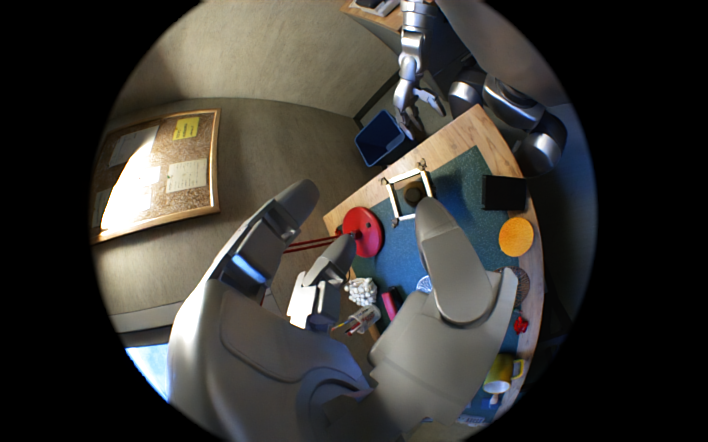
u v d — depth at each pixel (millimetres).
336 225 593
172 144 332
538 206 396
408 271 381
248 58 413
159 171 285
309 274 104
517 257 166
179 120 358
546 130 85
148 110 233
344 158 910
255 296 54
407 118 319
